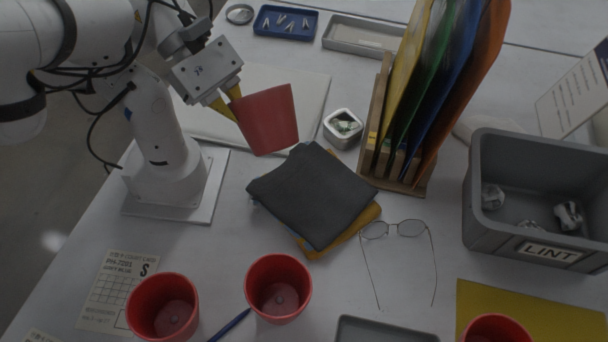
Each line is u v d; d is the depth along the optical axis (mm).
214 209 819
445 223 817
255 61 1085
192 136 917
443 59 721
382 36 1149
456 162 905
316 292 733
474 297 727
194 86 590
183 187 782
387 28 1139
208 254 771
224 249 777
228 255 770
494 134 772
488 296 731
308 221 774
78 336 681
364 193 802
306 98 991
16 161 1982
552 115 932
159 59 2426
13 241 1739
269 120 629
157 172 764
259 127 632
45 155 2006
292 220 771
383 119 862
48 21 449
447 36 601
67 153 2015
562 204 808
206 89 597
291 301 714
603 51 834
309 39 1123
